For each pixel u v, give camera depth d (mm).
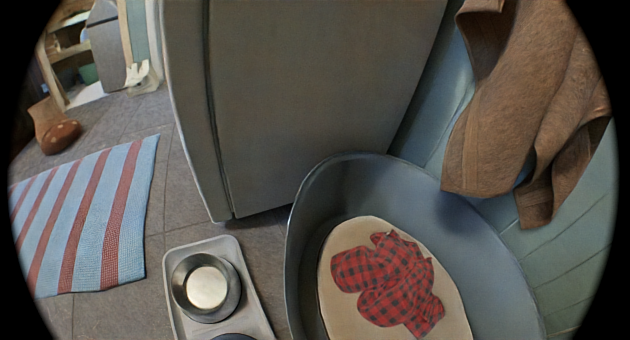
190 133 226
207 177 292
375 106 377
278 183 399
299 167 396
